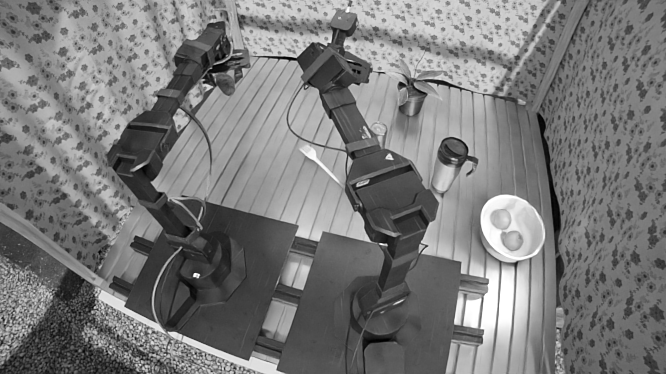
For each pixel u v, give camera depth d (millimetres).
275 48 1463
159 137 522
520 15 1009
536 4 954
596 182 769
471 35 1144
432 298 797
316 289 823
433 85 1348
